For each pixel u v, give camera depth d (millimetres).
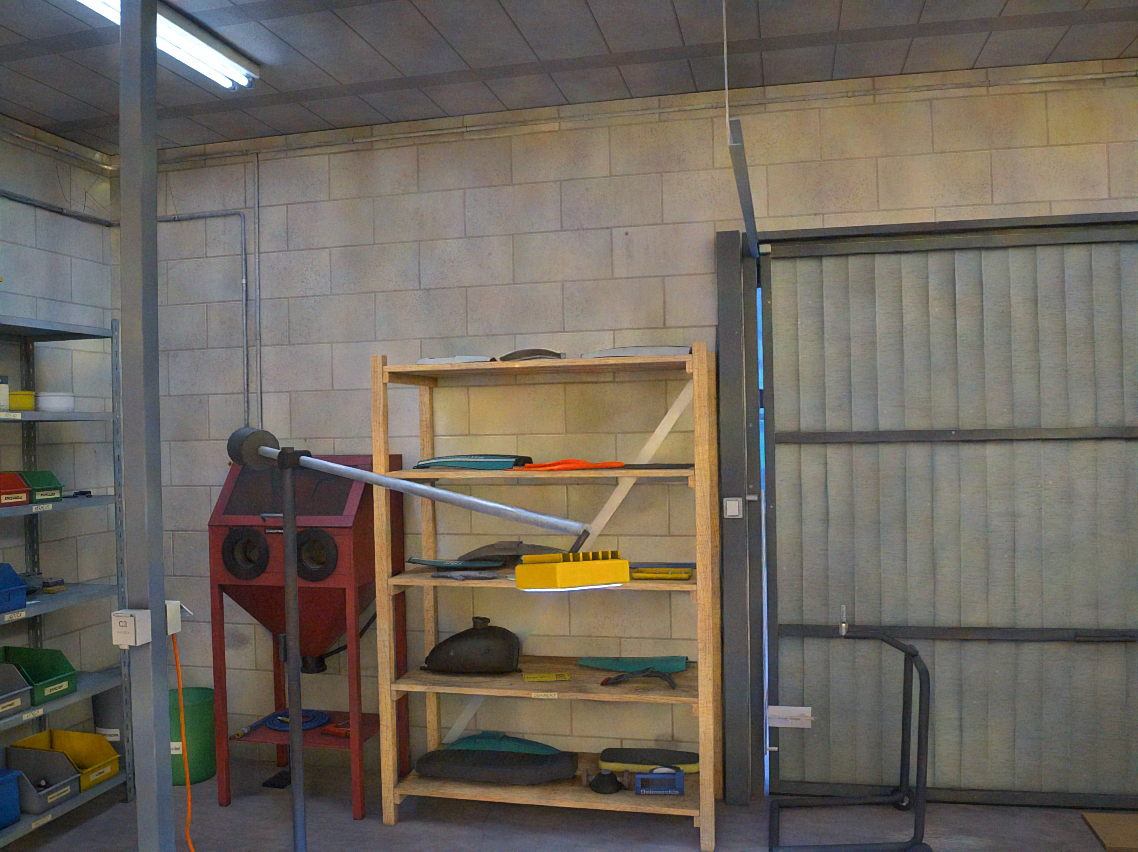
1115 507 3305
